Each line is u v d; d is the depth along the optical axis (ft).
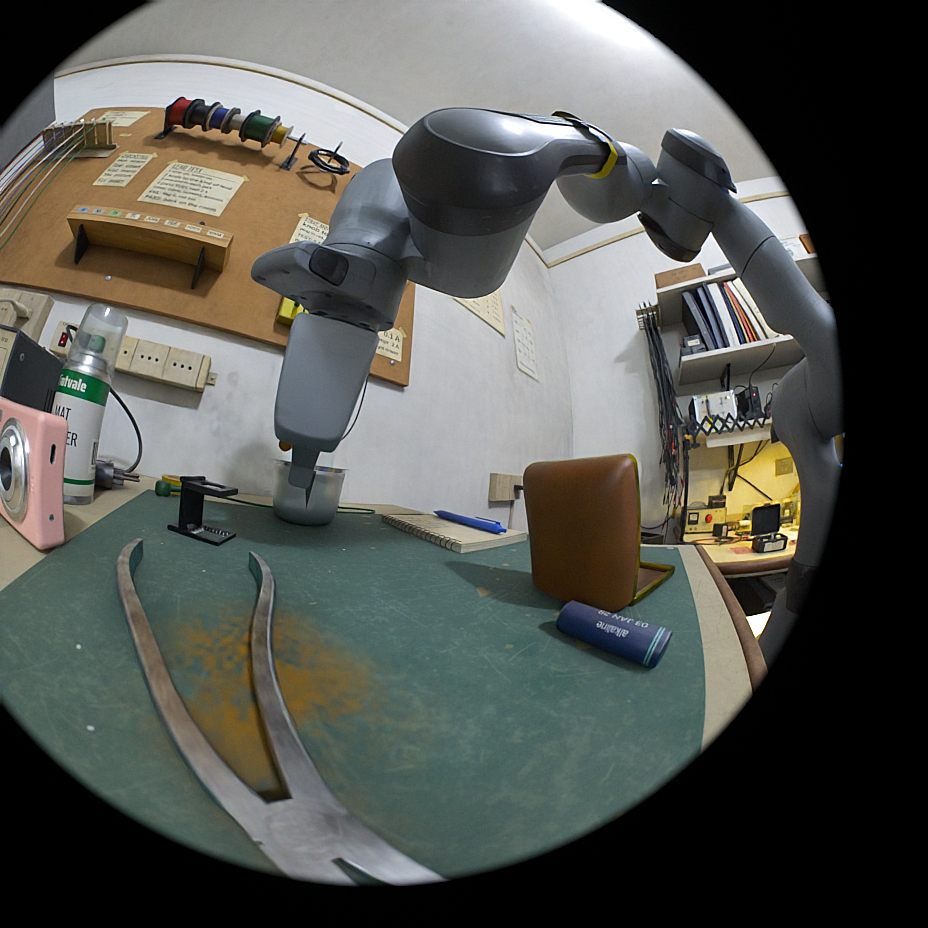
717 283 1.251
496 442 2.599
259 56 1.222
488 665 0.188
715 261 1.434
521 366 3.118
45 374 0.352
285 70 1.638
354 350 0.450
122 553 0.220
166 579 0.263
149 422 1.070
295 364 0.428
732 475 1.358
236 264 1.333
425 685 0.166
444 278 0.677
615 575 0.237
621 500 0.250
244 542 0.530
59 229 0.587
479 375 2.556
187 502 0.489
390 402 1.906
